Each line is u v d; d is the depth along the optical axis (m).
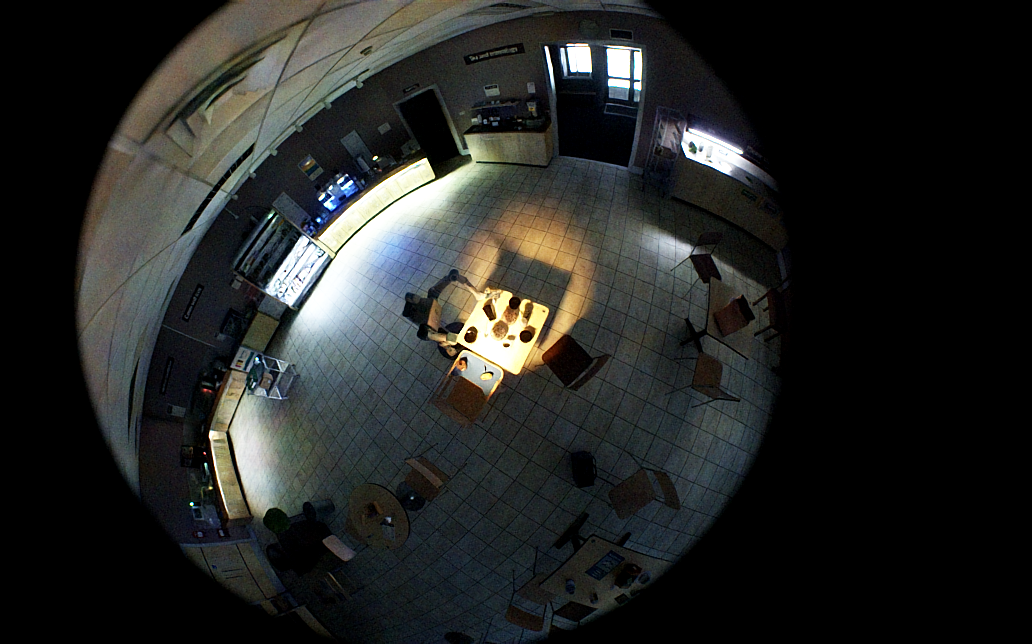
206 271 3.387
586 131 3.771
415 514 1.857
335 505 2.207
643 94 1.453
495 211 3.635
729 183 1.041
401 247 4.215
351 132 4.084
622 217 2.510
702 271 1.322
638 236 2.276
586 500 1.287
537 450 1.796
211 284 3.572
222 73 0.196
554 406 1.950
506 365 1.732
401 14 0.501
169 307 2.756
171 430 2.618
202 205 1.214
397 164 4.490
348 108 3.600
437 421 2.397
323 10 0.221
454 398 1.950
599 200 2.818
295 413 3.382
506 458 1.883
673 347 1.542
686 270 1.738
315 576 1.460
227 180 1.496
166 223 0.571
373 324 3.566
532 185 3.582
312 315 4.506
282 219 4.063
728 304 0.820
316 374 3.605
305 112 2.024
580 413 1.789
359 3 0.264
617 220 2.532
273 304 4.640
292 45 0.315
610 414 1.630
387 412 2.709
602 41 1.153
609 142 3.302
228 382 4.031
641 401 1.516
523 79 2.543
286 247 4.672
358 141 4.315
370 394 2.951
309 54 0.470
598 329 2.094
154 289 0.928
